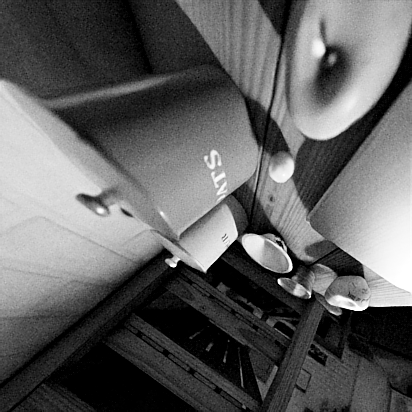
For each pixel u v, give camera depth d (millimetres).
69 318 273
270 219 265
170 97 102
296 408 1890
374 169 108
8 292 183
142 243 313
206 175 128
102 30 134
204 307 395
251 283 505
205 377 338
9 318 200
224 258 463
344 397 2079
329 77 73
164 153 100
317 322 411
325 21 59
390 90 93
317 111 79
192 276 416
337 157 137
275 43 104
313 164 153
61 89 79
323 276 320
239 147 147
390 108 89
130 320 343
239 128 141
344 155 132
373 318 2023
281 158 144
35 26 110
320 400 1991
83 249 225
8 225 154
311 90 76
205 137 118
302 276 307
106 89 87
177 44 136
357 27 56
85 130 76
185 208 126
